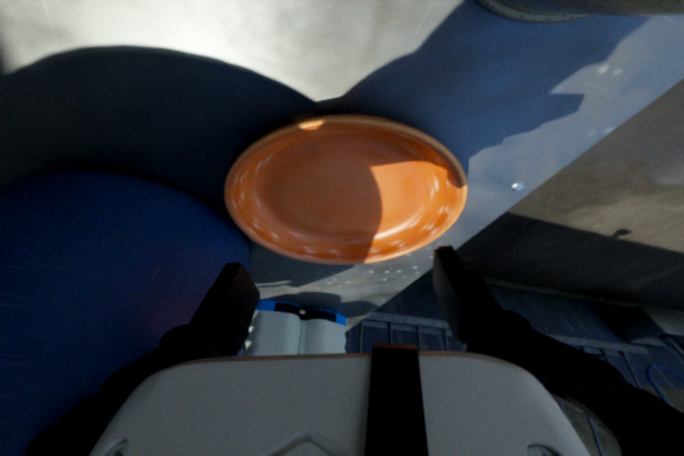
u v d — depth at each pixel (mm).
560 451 51
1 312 110
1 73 157
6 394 94
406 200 218
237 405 66
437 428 56
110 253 151
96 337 120
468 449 52
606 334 1713
